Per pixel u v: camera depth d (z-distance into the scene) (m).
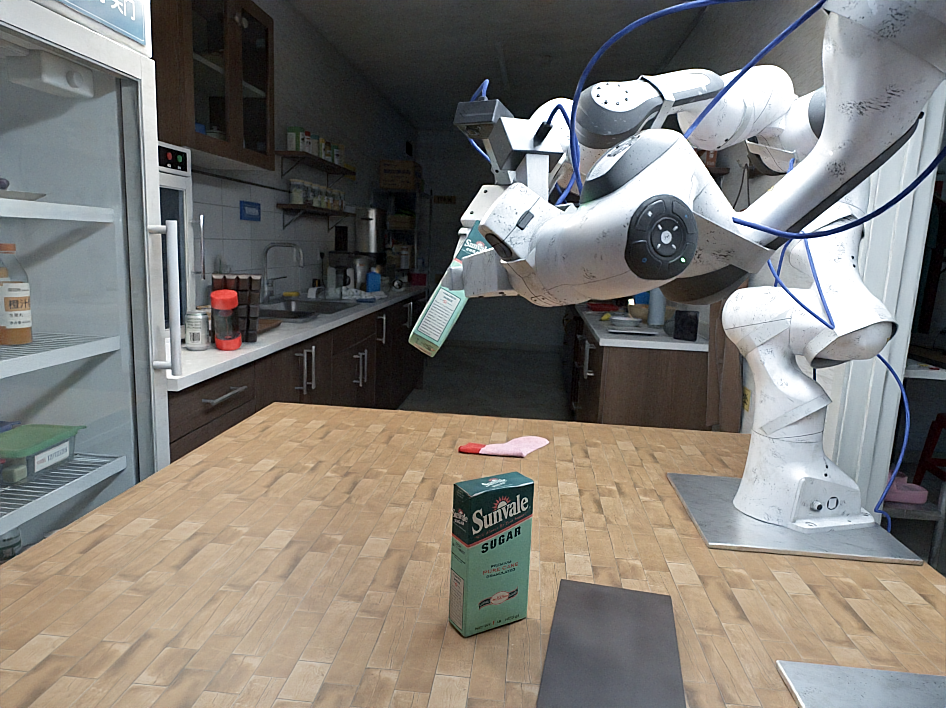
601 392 2.751
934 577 0.932
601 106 0.882
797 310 1.030
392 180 5.490
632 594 0.815
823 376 1.735
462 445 1.443
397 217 5.537
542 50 4.224
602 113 0.883
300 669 0.674
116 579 0.830
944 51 0.486
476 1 3.421
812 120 1.014
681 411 2.732
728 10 2.863
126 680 0.646
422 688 0.653
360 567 0.888
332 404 2.913
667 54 4.190
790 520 1.056
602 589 0.824
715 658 0.723
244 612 0.770
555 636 0.720
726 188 2.734
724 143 1.041
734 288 0.620
